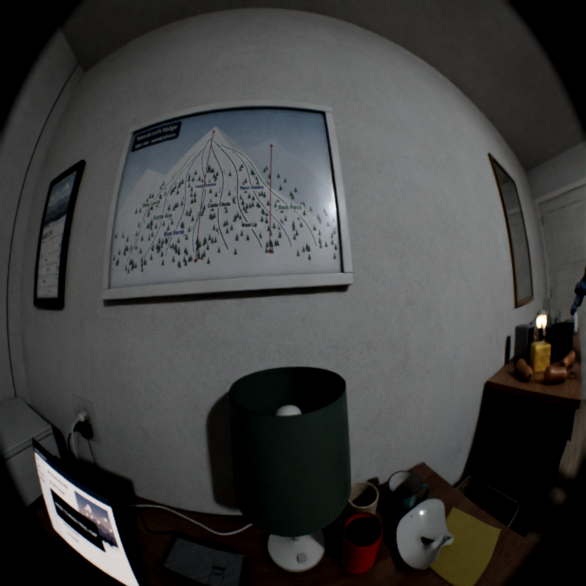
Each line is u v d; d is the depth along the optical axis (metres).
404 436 0.450
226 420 0.383
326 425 0.213
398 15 0.431
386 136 0.502
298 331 0.420
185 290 0.366
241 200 0.405
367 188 0.472
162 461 0.344
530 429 0.241
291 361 0.414
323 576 0.192
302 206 0.425
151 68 0.389
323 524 0.187
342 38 0.528
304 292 0.427
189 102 0.409
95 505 0.104
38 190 0.264
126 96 0.369
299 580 0.188
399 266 0.472
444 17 0.302
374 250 0.462
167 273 0.370
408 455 0.450
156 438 0.348
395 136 0.509
